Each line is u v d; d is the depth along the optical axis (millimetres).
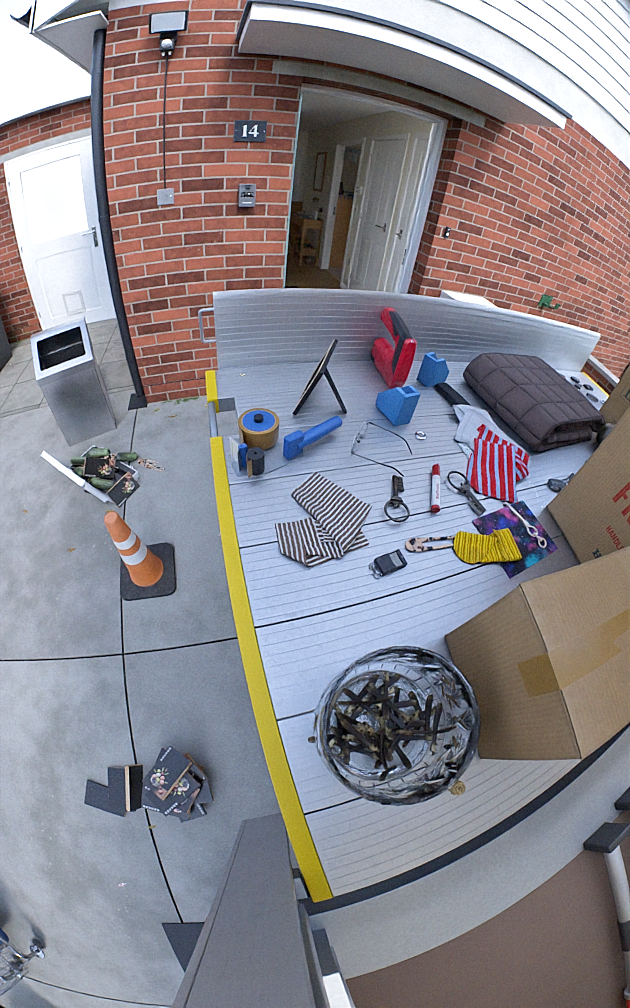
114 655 1166
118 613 1274
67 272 2461
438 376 1014
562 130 1070
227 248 1538
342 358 1069
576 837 272
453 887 250
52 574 1318
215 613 1350
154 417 2081
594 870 211
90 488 1419
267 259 1653
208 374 943
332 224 4132
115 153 932
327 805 349
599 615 333
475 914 207
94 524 1530
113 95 680
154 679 1130
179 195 1227
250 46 628
